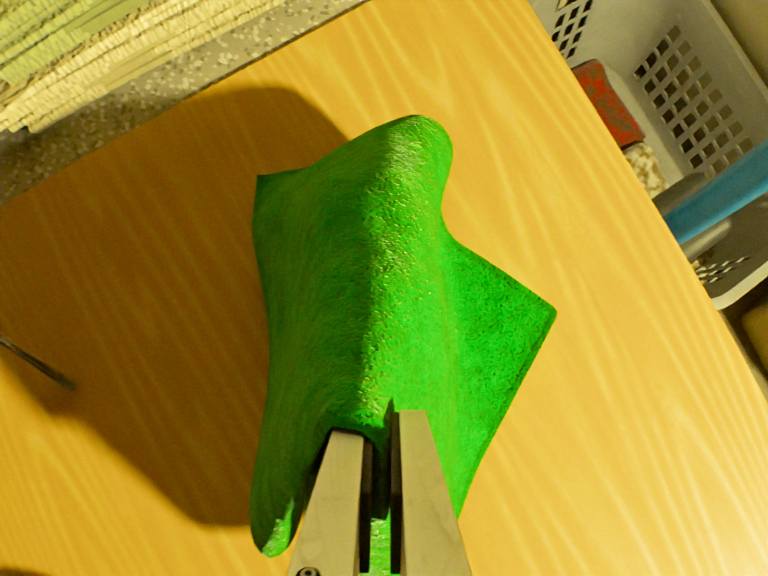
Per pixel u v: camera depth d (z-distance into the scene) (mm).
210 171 291
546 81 309
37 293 276
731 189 454
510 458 271
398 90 304
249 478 265
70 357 271
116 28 267
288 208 248
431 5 314
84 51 265
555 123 305
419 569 93
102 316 275
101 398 268
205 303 279
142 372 271
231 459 266
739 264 1070
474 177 297
